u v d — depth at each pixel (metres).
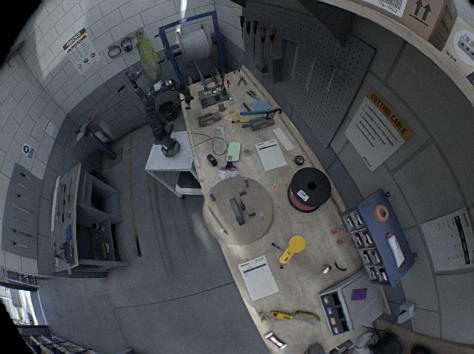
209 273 1.538
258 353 1.145
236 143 1.068
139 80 1.742
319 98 0.672
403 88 0.290
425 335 0.240
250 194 0.882
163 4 0.970
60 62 0.639
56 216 0.836
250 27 0.876
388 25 0.105
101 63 1.152
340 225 0.840
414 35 0.081
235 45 1.370
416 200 0.376
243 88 1.328
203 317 1.331
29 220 0.490
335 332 0.560
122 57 1.294
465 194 0.184
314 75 0.620
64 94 1.030
